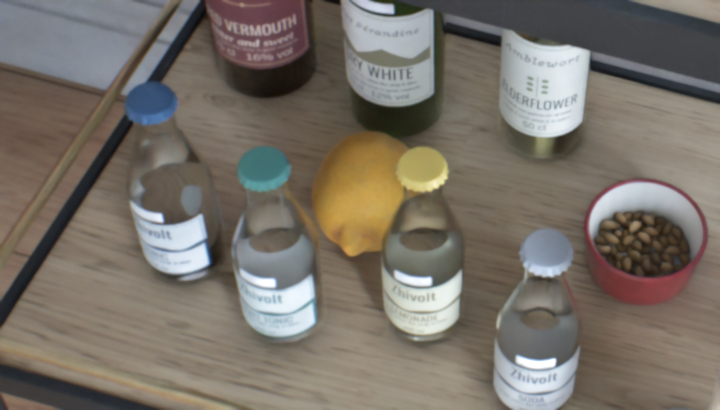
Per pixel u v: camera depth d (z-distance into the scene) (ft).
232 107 3.525
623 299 3.260
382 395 3.054
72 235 3.226
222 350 3.080
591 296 3.284
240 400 3.007
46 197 3.116
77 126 4.600
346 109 3.565
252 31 3.352
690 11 1.762
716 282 3.352
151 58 4.519
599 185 3.501
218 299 3.162
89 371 2.851
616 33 1.757
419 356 3.127
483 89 3.663
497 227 3.381
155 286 3.164
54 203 4.395
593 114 3.651
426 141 3.528
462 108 3.612
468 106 3.619
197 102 3.523
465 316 3.209
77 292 3.131
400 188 3.182
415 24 3.222
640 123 3.650
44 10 4.482
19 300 3.101
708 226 3.458
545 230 2.711
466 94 3.645
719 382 2.214
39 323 3.070
